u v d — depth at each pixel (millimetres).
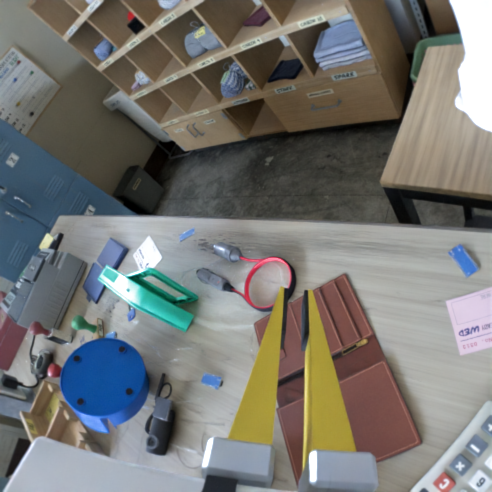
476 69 410
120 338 644
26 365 872
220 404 441
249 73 1713
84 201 2117
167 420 437
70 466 70
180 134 2494
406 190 547
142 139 2857
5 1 1822
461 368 293
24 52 2015
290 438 355
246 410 102
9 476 1954
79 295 839
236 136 2262
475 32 355
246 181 2194
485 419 247
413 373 320
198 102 2232
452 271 342
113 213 2282
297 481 325
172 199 2664
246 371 443
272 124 2137
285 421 369
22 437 2230
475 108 473
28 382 819
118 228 870
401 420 300
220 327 506
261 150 2259
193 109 2221
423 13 1697
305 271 462
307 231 492
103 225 942
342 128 1891
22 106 2073
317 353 127
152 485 69
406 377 322
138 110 2489
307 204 1790
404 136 575
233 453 86
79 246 988
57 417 598
